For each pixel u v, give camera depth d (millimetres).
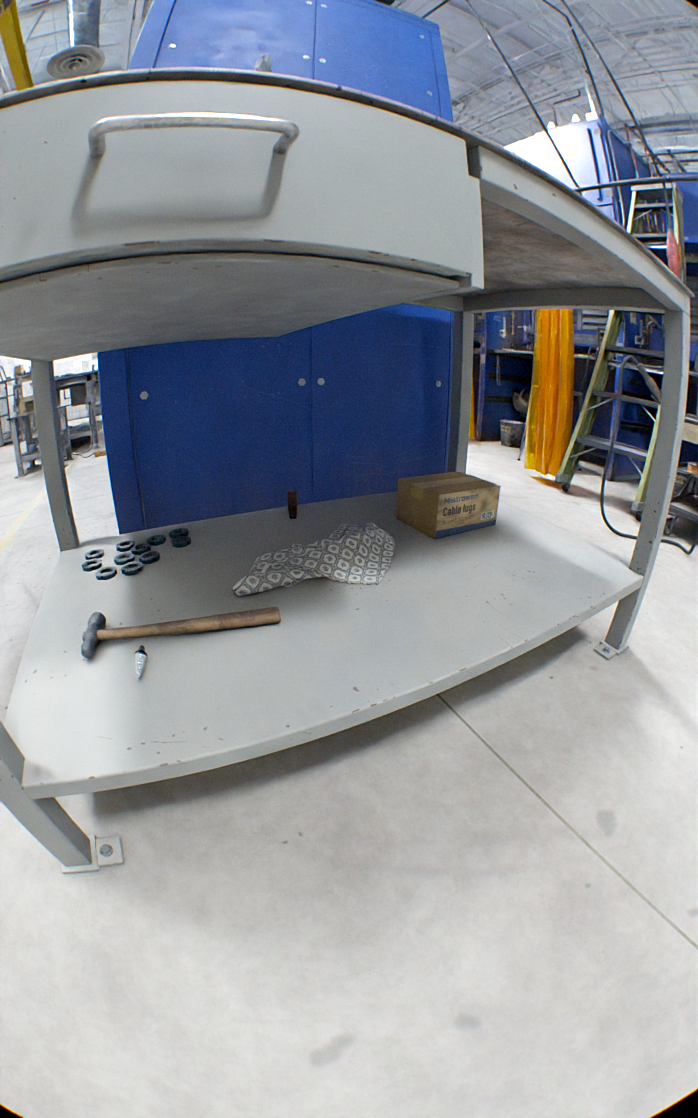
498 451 3307
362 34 594
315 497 1294
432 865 451
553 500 2031
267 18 465
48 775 336
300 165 220
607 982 209
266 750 438
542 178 301
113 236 194
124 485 1015
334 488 1311
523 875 411
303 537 971
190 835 488
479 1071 141
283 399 1130
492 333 3353
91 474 2697
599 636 927
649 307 597
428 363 1279
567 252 535
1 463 3777
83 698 460
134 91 134
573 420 3692
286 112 190
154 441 1018
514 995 239
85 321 384
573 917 325
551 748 627
